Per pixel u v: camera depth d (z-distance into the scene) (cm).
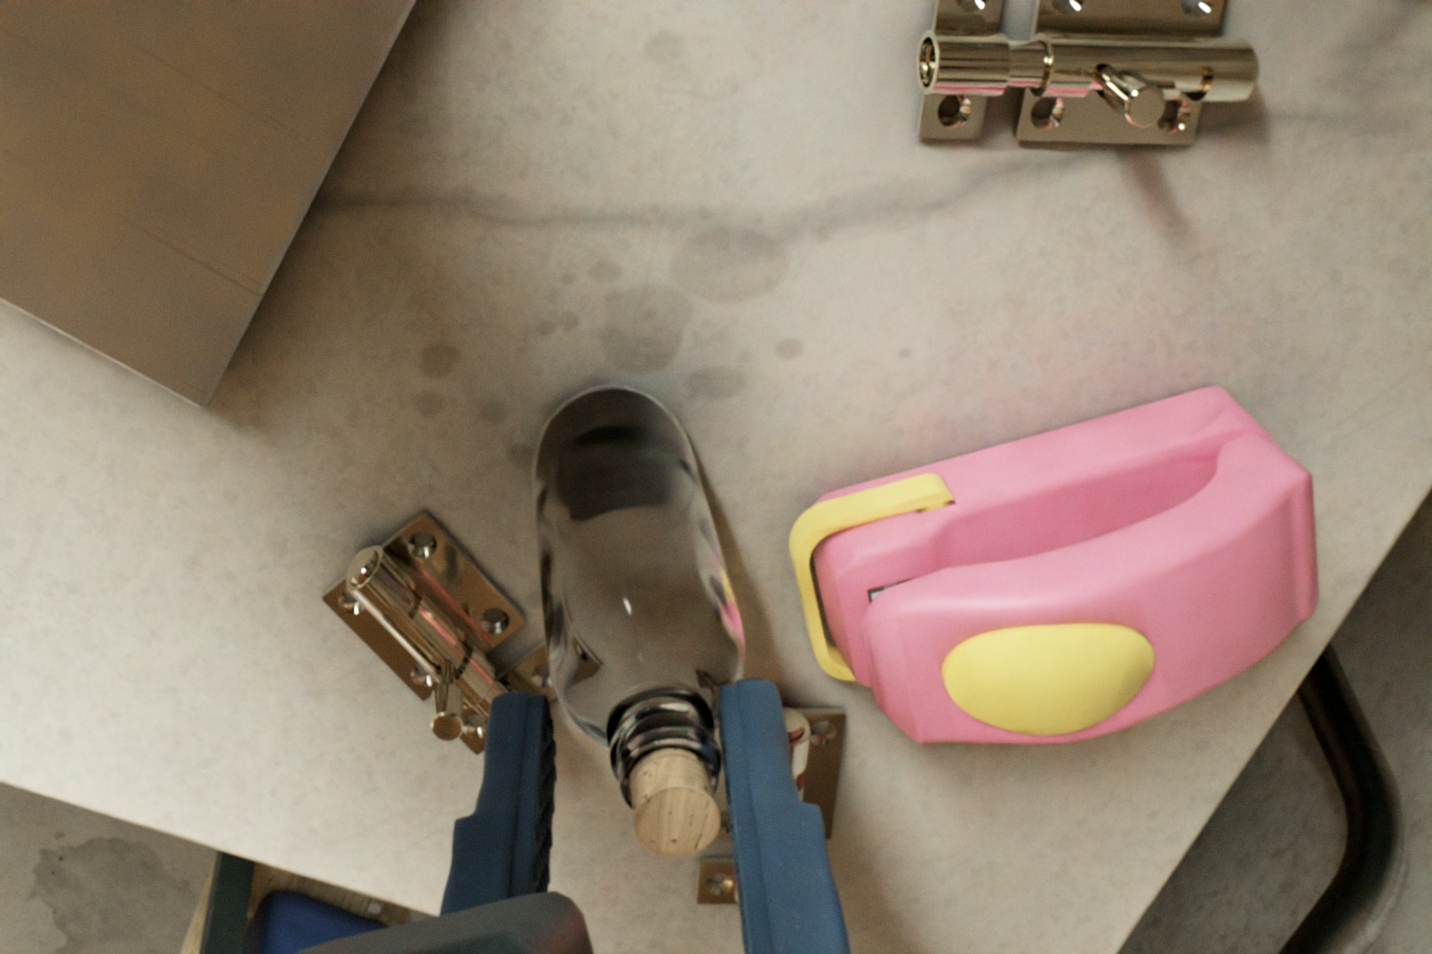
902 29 28.0
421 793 35.3
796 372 30.8
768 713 23.3
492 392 31.1
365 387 31.2
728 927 36.6
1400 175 28.8
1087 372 30.6
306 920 129.1
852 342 30.5
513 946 7.7
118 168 27.9
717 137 28.9
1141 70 26.8
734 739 22.9
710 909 36.4
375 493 32.2
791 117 28.7
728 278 30.0
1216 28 27.6
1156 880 35.8
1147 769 34.5
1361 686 79.2
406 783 35.2
